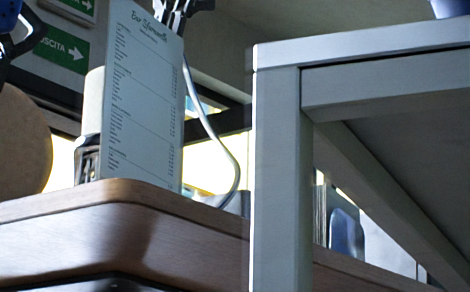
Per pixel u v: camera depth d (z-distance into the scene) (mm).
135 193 1036
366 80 586
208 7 1456
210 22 5397
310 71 600
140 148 1176
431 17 5480
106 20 4837
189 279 1322
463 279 971
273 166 590
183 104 1428
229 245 1167
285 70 604
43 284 1352
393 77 581
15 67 4367
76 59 4647
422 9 5401
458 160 742
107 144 1121
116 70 1154
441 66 573
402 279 1380
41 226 1117
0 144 1209
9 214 1110
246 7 5438
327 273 1278
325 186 1384
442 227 898
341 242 1390
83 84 4660
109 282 1309
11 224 1113
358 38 593
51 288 1352
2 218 1115
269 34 5719
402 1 5329
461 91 566
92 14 4712
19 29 4435
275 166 589
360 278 1307
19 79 4372
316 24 5595
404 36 584
